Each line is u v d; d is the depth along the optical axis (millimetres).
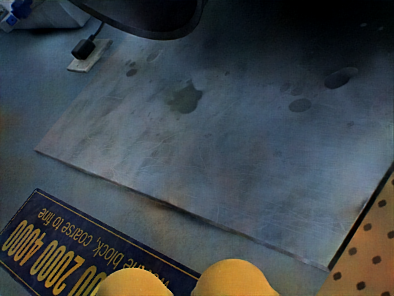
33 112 1265
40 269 857
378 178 576
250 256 634
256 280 147
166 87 948
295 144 679
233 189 695
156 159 834
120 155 902
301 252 576
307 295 559
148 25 859
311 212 601
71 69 1229
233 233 671
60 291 794
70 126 1074
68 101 1189
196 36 997
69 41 1410
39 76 1383
